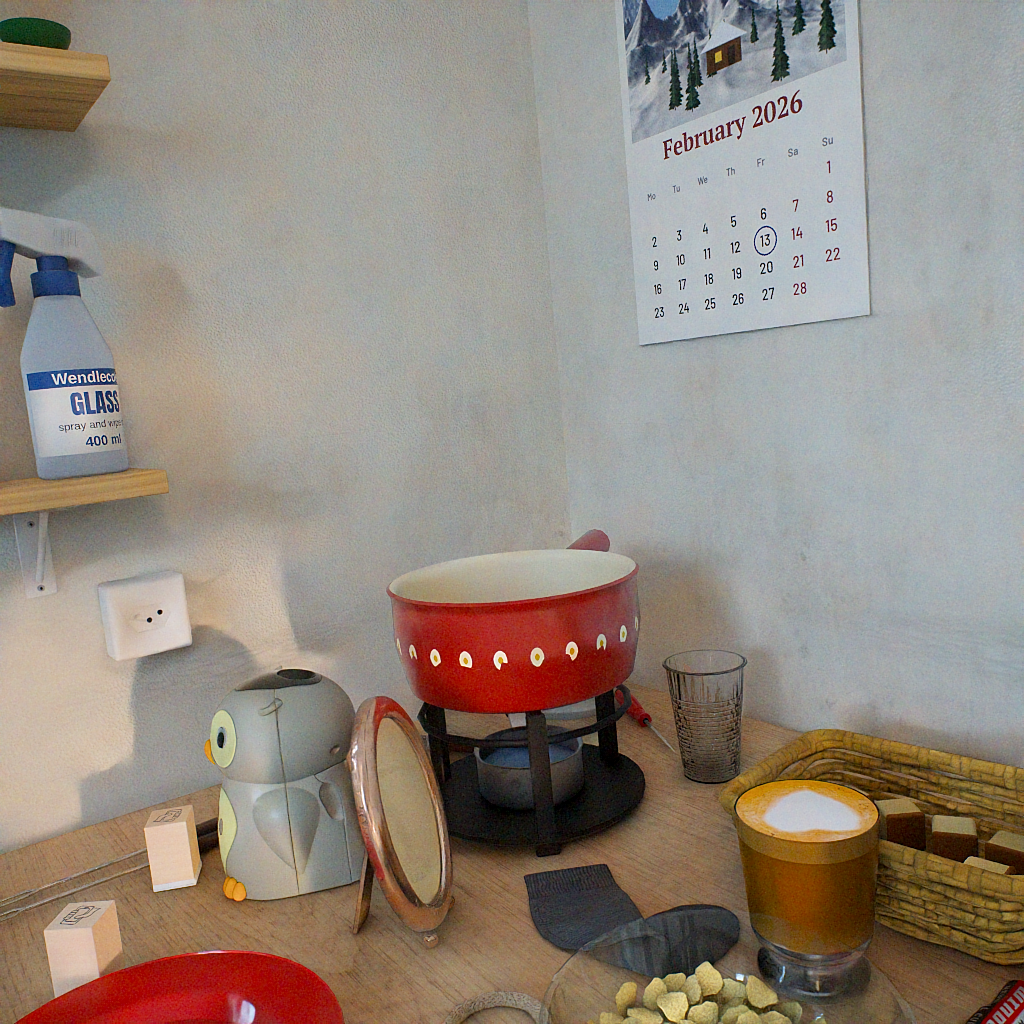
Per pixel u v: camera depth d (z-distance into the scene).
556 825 0.688
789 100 0.779
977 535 0.711
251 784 0.645
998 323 0.674
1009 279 0.663
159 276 0.821
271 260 0.880
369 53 0.927
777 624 0.882
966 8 0.659
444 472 1.006
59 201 0.771
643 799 0.747
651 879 0.627
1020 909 0.487
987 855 0.572
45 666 0.784
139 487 0.692
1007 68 0.643
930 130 0.692
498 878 0.646
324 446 0.922
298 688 0.661
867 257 0.743
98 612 0.807
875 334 0.754
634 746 0.856
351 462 0.940
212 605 0.865
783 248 0.806
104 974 0.546
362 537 0.952
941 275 0.702
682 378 0.933
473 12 0.995
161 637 0.806
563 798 0.720
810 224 0.780
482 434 1.032
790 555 0.857
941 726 0.759
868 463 0.777
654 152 0.909
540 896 0.614
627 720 0.922
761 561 0.886
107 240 0.794
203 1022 0.513
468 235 1.007
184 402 0.840
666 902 0.598
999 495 0.692
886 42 0.710
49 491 0.657
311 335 0.908
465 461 1.021
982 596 0.715
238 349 0.866
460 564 0.812
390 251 0.953
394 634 0.715
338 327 0.924
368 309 0.942
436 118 0.976
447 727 0.949
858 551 0.798
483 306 1.023
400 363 0.967
